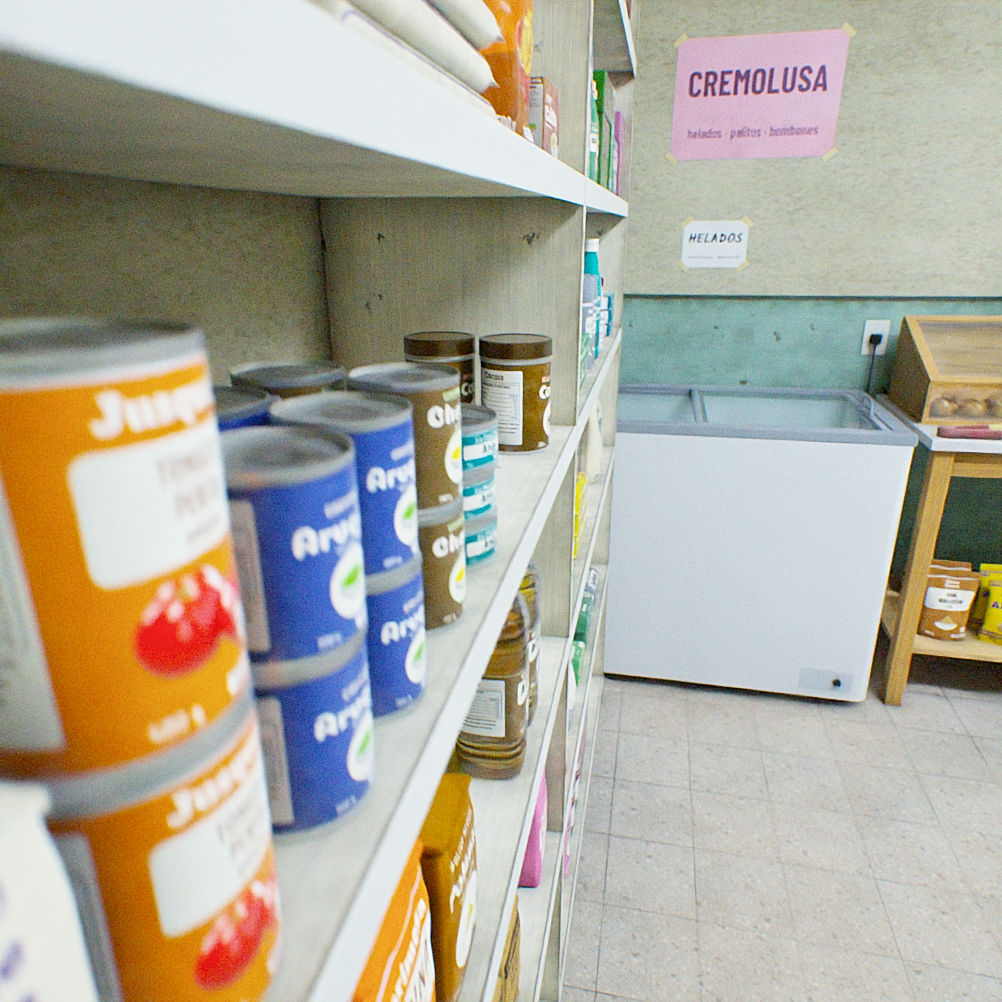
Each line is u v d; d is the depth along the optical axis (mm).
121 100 227
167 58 147
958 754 2119
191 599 194
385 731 384
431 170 488
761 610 2238
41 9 119
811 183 2411
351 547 296
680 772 2039
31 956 154
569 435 934
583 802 1795
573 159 869
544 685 974
